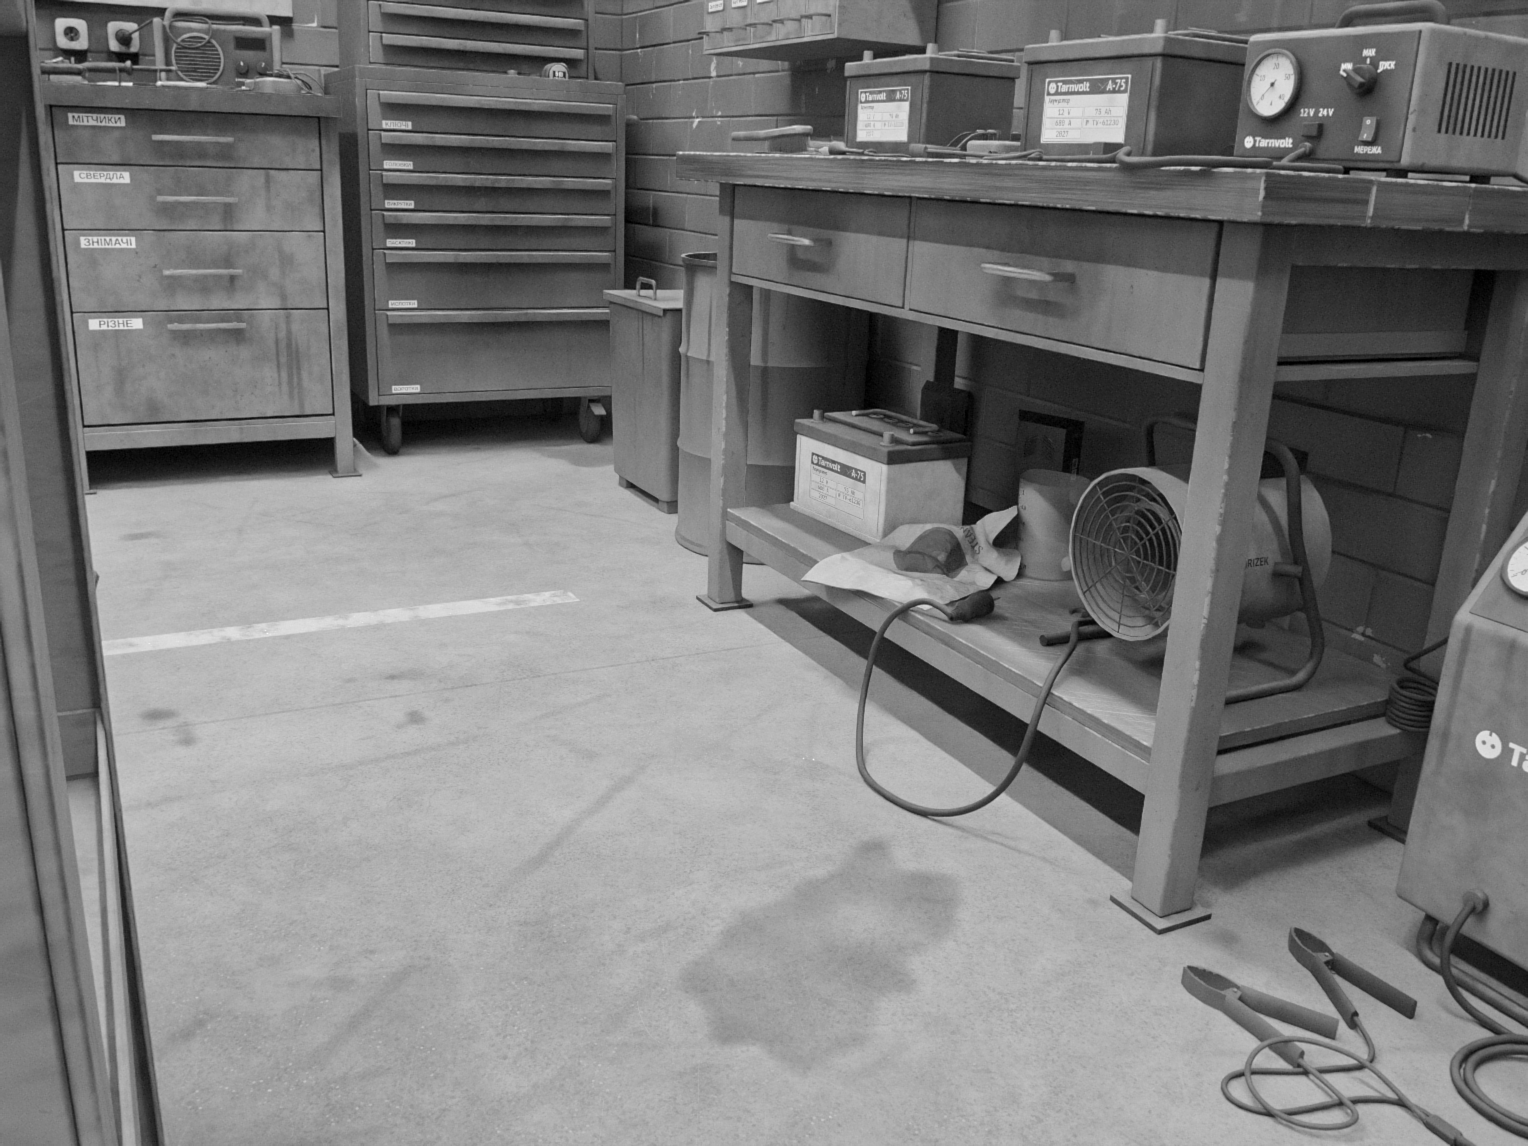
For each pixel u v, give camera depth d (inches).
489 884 57.51
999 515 80.44
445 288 132.96
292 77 117.32
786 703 78.53
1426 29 50.80
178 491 119.75
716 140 134.18
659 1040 47.76
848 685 81.70
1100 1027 49.59
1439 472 65.34
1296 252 49.36
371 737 71.35
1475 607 50.75
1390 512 68.14
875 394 111.99
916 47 99.77
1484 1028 50.32
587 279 139.65
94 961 18.88
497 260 133.29
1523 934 49.74
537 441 147.54
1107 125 67.35
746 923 55.48
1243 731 58.70
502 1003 49.42
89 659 23.94
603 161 136.83
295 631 86.34
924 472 84.91
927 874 60.03
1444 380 64.61
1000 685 65.82
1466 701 51.01
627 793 66.43
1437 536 65.83
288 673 79.48
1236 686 63.79
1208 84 65.46
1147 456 67.61
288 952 51.86
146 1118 26.96
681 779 68.22
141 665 79.59
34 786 5.68
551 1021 48.52
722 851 61.24
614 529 113.79
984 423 98.75
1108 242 55.27
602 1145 42.46
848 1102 44.99
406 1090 44.51
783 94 120.85
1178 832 55.43
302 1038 46.85
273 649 83.16
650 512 119.83
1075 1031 49.30
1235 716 60.15
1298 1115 45.18
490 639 86.66
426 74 126.26
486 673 80.95
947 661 69.82
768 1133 43.35
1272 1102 45.79
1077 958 53.99
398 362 132.86
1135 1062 47.67
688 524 108.36
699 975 51.75
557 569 102.03
